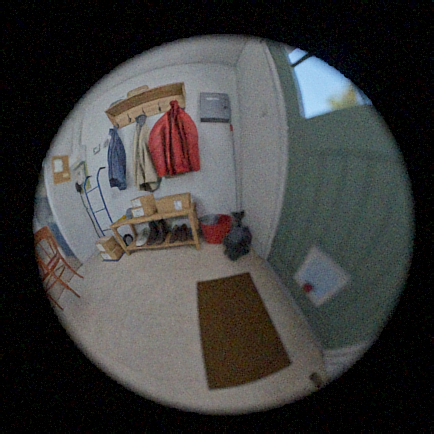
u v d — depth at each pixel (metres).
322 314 0.218
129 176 0.725
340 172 0.177
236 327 0.361
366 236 0.114
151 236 0.907
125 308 0.339
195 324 0.375
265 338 0.280
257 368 0.136
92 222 0.718
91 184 0.529
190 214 0.783
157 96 0.328
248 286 0.603
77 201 0.445
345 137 0.095
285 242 0.562
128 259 0.780
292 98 0.174
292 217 0.480
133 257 0.820
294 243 0.492
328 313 0.194
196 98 0.485
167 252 0.940
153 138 0.509
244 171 0.945
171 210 0.765
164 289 0.565
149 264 0.766
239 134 0.792
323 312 0.222
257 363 0.162
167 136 0.552
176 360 0.164
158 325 0.324
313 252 0.346
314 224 0.348
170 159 0.702
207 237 1.028
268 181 0.600
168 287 0.585
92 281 0.372
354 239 0.161
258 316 0.405
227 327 0.364
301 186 0.387
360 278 0.111
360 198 0.127
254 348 0.241
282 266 0.593
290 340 0.231
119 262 0.713
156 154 0.603
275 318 0.375
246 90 0.381
